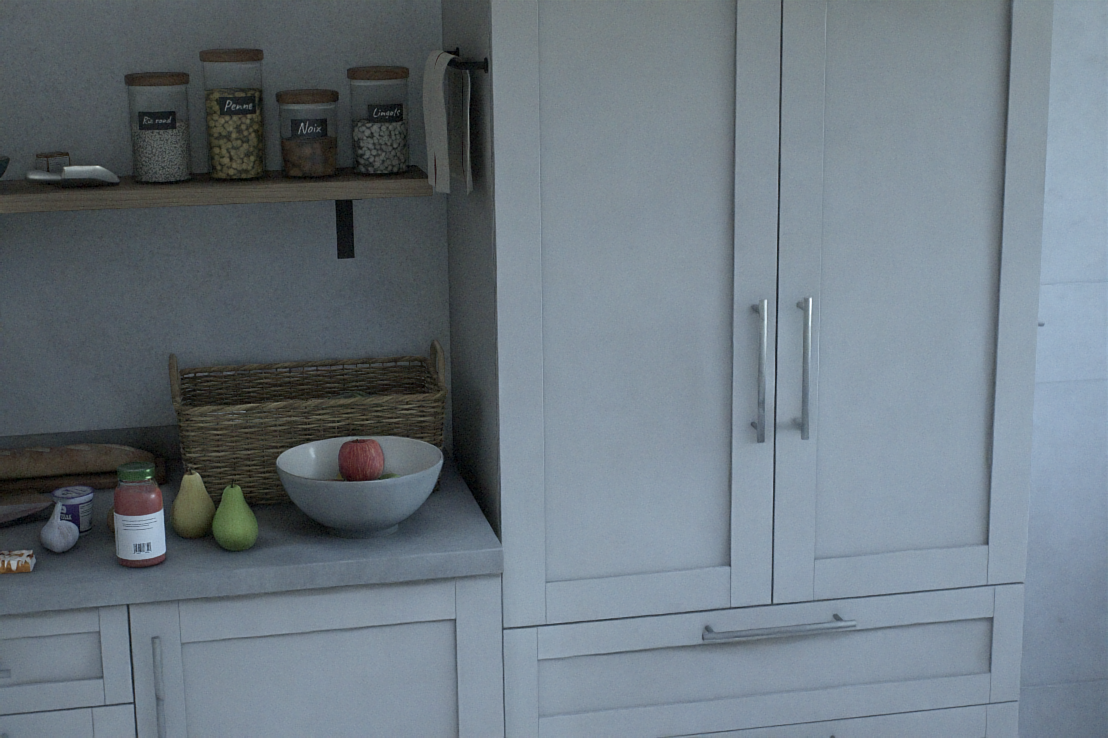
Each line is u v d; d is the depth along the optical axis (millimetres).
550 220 2770
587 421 2855
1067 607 3802
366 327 3235
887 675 3069
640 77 2750
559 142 2746
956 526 3034
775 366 2901
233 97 2960
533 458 2841
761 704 3022
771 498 2942
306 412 2891
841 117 2832
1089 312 3652
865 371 2936
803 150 2822
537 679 2927
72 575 2619
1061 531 3759
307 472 2861
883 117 2846
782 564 2973
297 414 2890
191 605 2654
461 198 3041
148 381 3174
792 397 2911
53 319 3117
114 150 3075
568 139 2748
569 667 2942
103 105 3055
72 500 2767
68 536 2701
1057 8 3501
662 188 2796
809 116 2812
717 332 2868
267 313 3192
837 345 2916
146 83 2923
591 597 2915
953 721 3107
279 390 3154
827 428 2944
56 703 2644
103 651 2641
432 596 2729
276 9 3080
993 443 3005
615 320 2828
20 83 3020
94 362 3147
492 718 2794
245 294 3176
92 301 3124
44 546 2719
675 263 2828
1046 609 3793
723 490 2930
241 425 2876
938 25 2831
